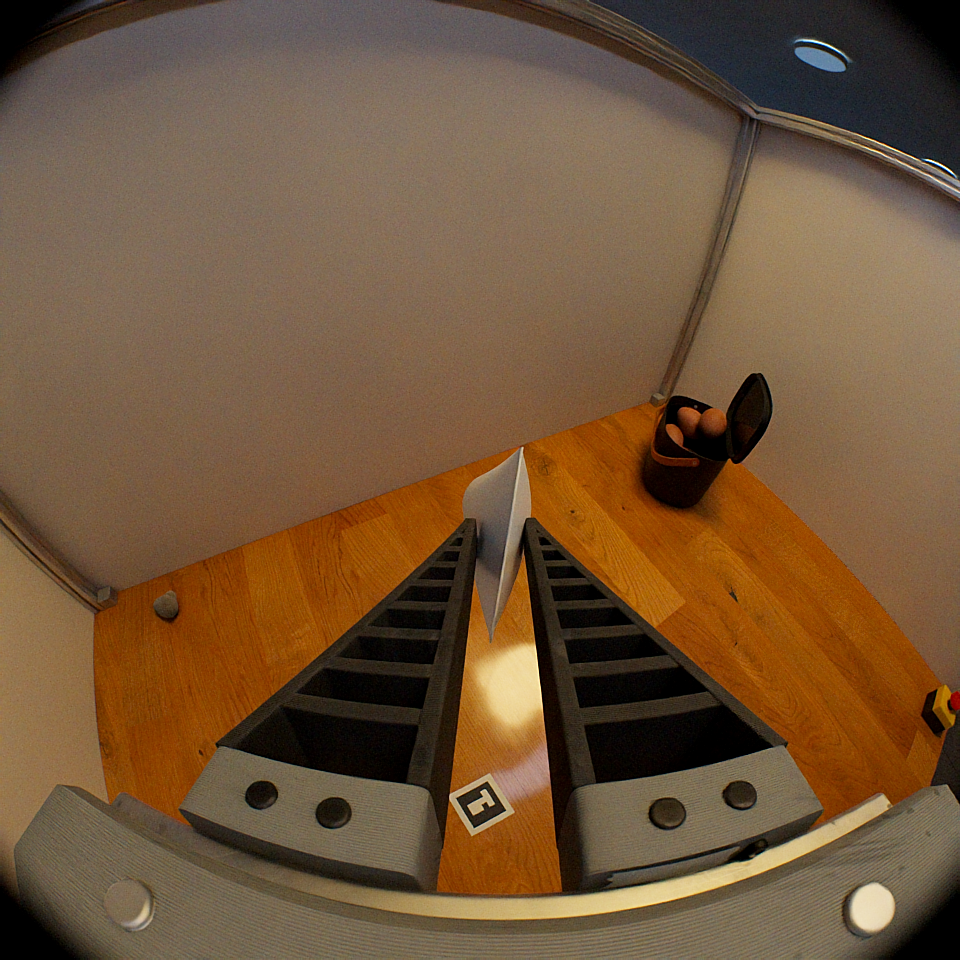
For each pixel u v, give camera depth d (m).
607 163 0.457
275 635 0.498
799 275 0.563
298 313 0.413
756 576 0.621
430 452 0.698
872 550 0.572
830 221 0.455
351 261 0.404
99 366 0.301
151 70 0.144
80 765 0.250
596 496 0.739
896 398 0.465
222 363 0.397
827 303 0.534
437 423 0.659
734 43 1.135
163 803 0.290
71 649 0.352
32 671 0.250
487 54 0.284
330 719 0.050
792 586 0.604
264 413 0.474
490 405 0.697
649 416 0.948
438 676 0.060
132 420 0.364
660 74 0.363
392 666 0.062
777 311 0.639
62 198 0.171
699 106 0.426
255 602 0.529
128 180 0.207
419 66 0.270
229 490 0.516
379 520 0.663
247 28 0.164
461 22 0.243
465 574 0.098
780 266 0.591
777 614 0.563
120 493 0.405
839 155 0.369
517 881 0.300
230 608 0.515
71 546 0.389
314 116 0.267
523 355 0.654
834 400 0.590
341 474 0.620
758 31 0.878
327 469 0.597
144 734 0.348
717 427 0.675
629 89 0.373
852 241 0.435
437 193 0.394
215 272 0.326
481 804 0.369
